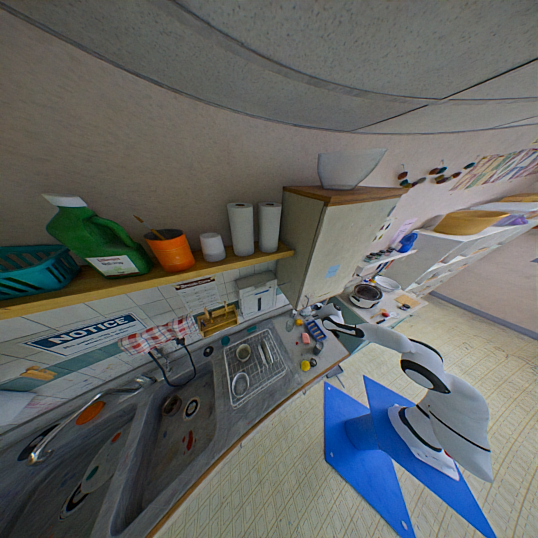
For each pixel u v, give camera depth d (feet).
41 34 1.209
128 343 1.900
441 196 4.943
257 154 1.918
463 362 6.946
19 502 2.850
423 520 4.227
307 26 0.744
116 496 2.457
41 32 1.207
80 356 2.525
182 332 2.200
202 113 1.547
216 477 4.232
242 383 3.184
